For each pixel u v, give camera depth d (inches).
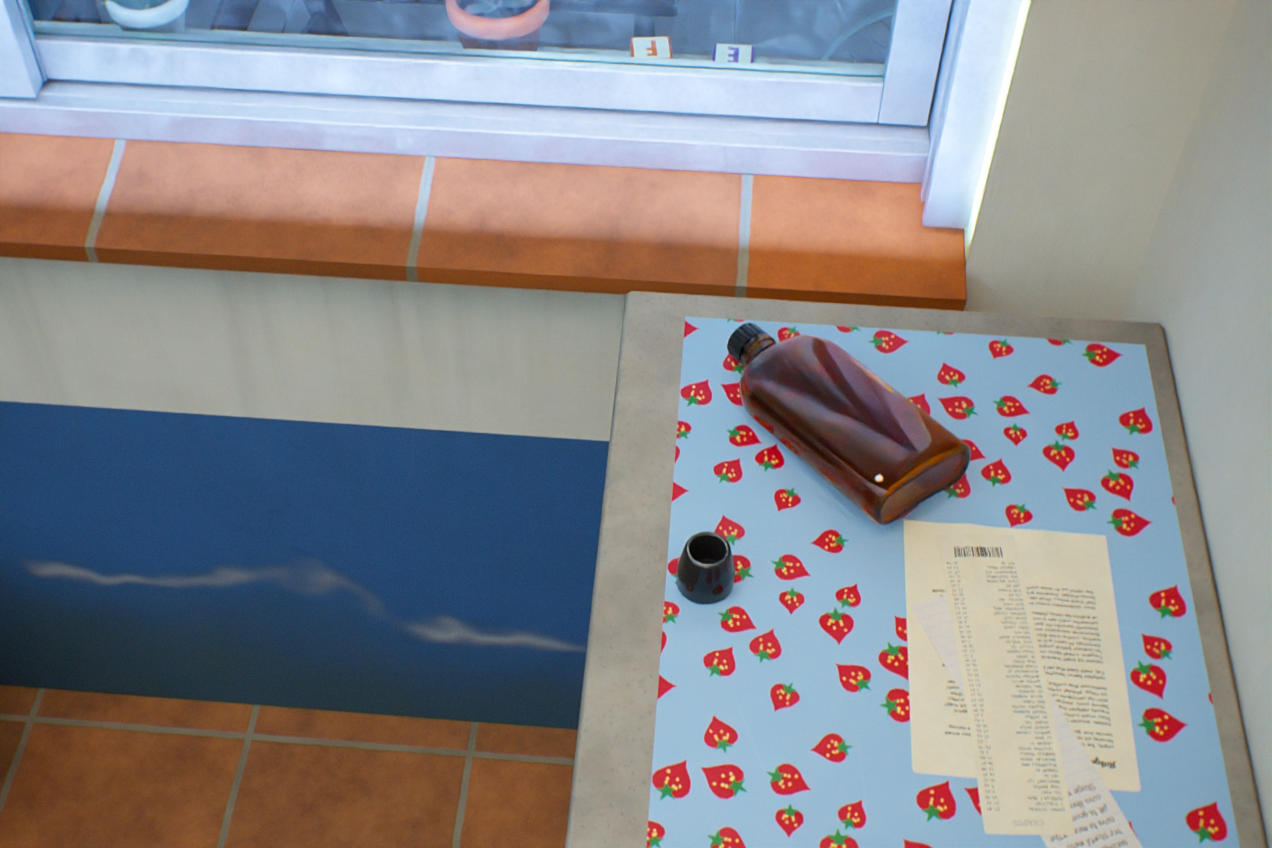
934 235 56.83
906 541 45.82
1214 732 41.75
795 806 40.40
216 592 76.85
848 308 52.11
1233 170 46.14
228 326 61.99
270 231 57.51
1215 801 40.45
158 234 57.54
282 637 79.51
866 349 50.86
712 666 43.13
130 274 60.22
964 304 55.60
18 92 58.84
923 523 46.24
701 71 57.06
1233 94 46.60
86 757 82.97
